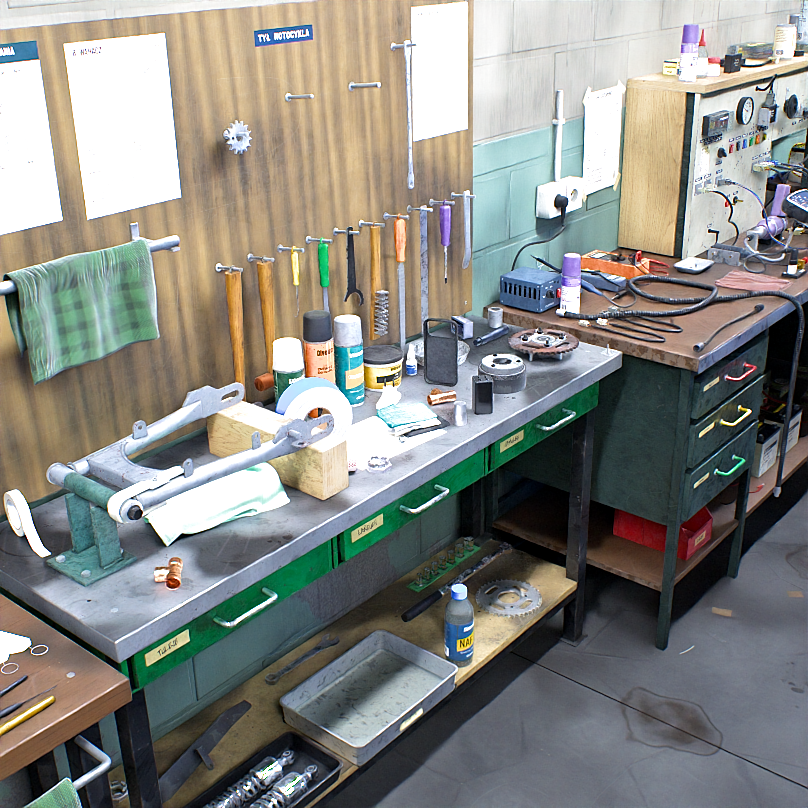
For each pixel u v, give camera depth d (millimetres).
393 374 2421
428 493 2190
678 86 3123
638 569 2927
